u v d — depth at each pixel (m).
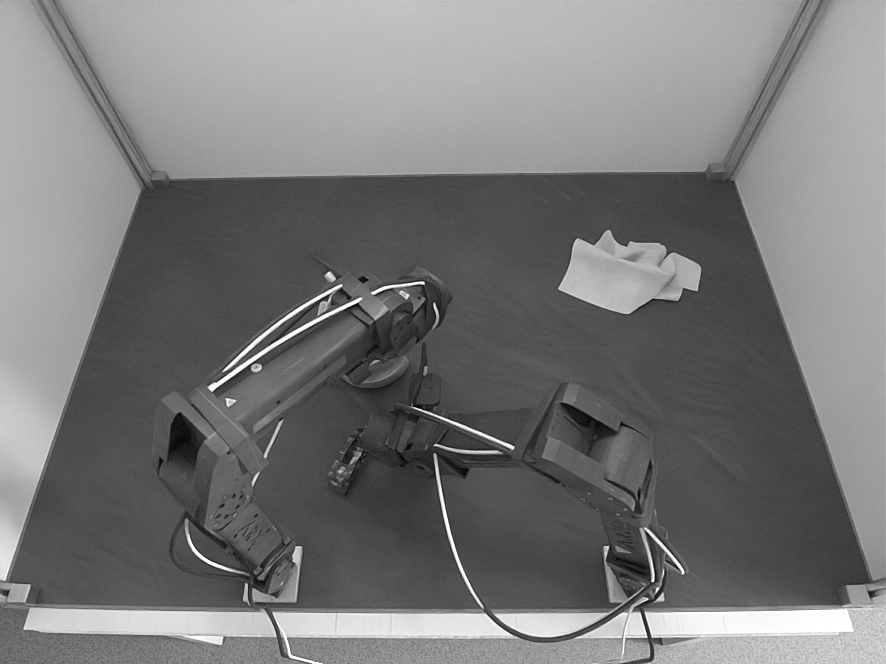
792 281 1.085
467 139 1.248
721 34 1.042
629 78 1.120
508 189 1.302
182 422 0.581
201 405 0.537
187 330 1.132
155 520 0.946
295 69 1.108
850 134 0.918
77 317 1.095
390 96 1.158
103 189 1.181
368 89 1.145
